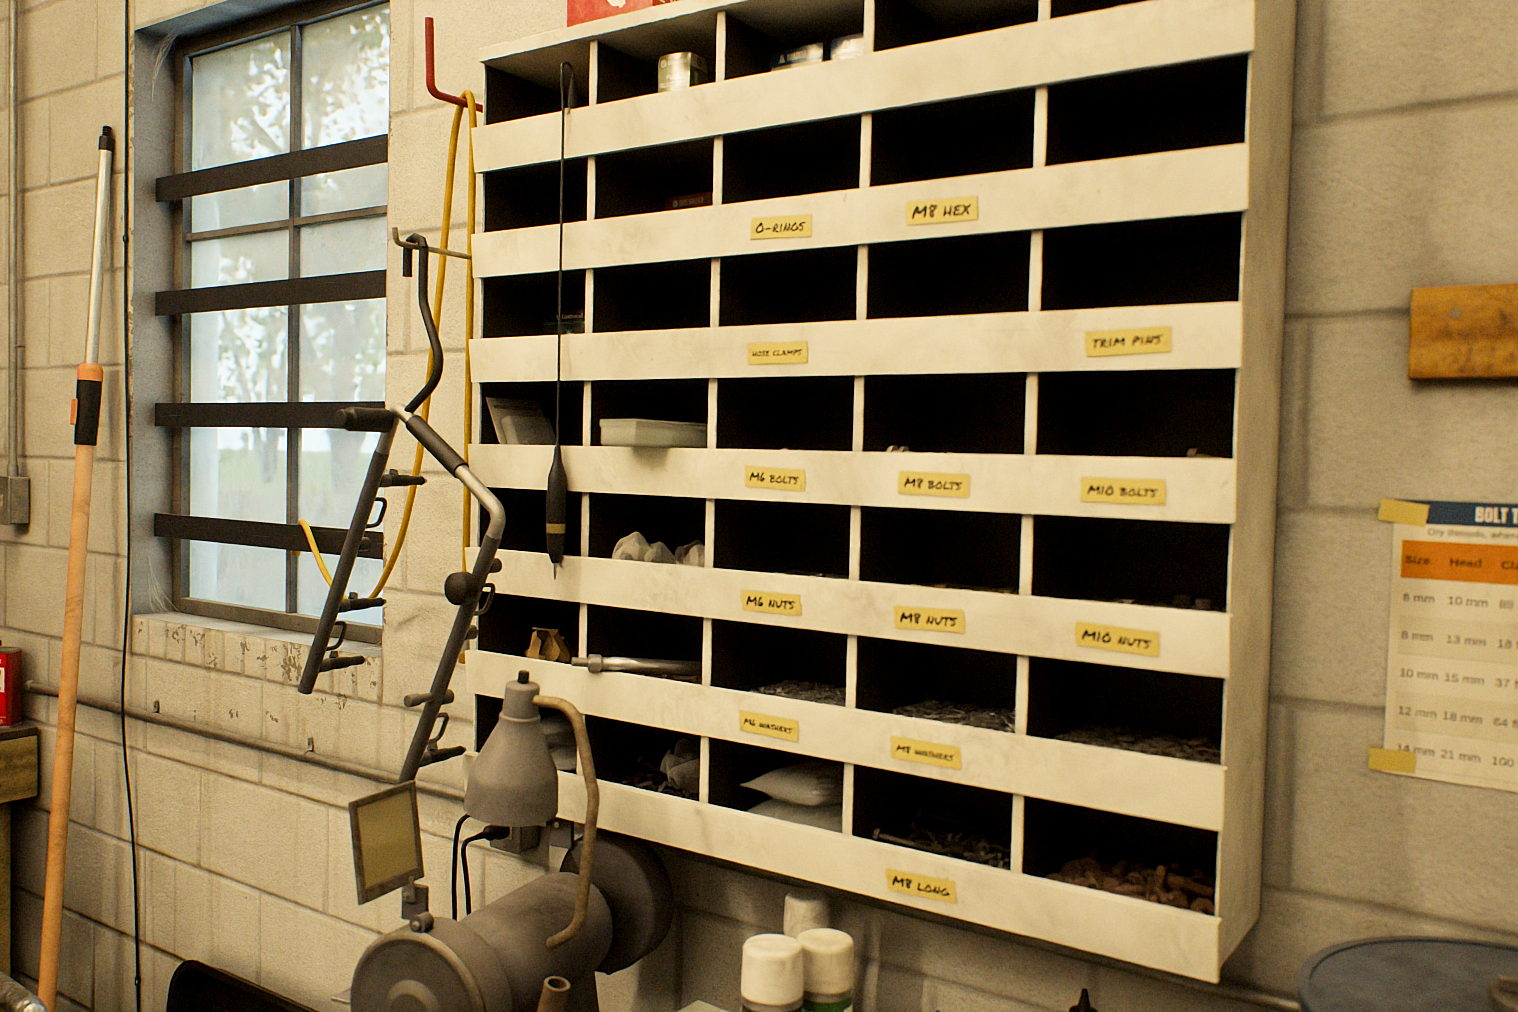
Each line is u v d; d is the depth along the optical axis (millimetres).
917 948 1559
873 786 1440
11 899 2913
